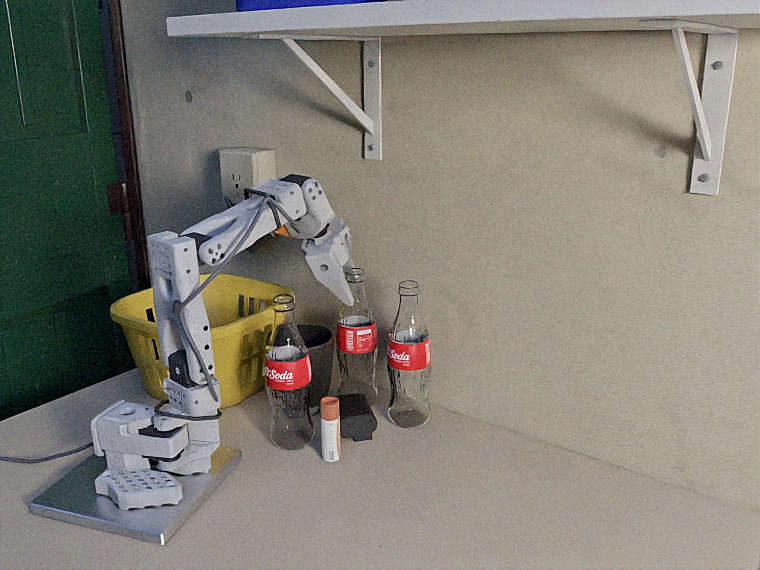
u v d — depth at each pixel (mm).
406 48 784
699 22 478
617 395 730
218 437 708
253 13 614
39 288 1075
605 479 720
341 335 846
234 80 967
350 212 897
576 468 740
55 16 1051
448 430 819
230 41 953
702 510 668
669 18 429
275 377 751
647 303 686
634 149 657
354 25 550
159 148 1111
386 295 894
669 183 645
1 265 1013
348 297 816
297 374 752
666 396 697
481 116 748
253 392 905
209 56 986
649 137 645
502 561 604
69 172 1095
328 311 967
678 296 665
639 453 731
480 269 797
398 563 604
